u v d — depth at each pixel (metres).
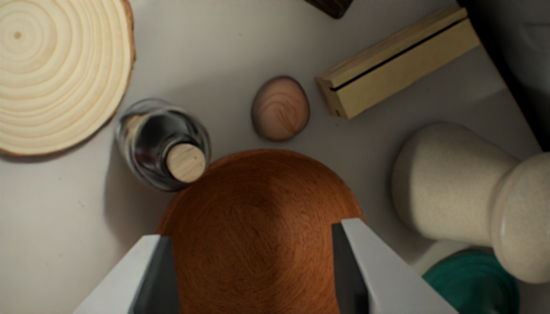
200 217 0.392
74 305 0.388
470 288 0.462
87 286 0.389
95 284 0.391
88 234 0.384
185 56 0.386
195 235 0.394
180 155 0.291
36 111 0.353
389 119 0.435
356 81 0.395
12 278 0.373
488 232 0.360
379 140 0.435
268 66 0.403
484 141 0.400
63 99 0.357
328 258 0.406
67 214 0.378
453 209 0.381
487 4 0.435
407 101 0.437
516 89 0.483
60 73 0.354
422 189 0.403
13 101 0.348
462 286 0.462
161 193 0.395
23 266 0.374
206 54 0.390
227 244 0.405
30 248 0.374
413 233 0.456
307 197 0.400
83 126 0.364
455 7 0.438
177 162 0.291
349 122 0.426
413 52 0.404
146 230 0.396
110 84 0.365
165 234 0.366
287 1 0.400
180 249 0.386
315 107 0.417
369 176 0.437
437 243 0.464
